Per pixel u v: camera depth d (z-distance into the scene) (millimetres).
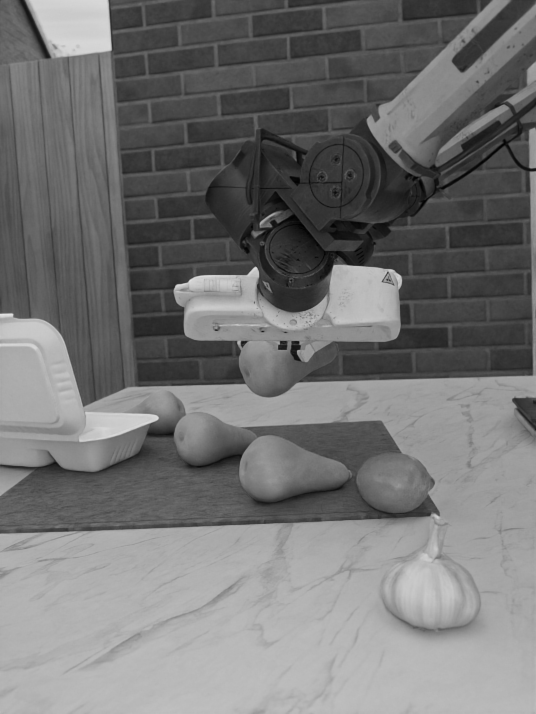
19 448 845
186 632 440
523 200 1966
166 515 658
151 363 2216
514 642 404
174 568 542
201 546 585
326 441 920
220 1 2034
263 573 524
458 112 431
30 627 456
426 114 430
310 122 2037
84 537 621
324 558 546
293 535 599
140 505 693
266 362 700
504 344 2028
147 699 369
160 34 2076
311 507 658
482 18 402
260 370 702
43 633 447
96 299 2218
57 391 748
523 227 1979
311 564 536
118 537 617
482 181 1979
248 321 606
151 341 2205
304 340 641
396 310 586
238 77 2054
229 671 392
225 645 421
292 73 2027
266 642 422
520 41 395
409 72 1975
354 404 1193
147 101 2111
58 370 740
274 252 511
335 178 461
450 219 2007
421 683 369
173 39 2072
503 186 1972
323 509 650
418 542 566
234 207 520
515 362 2028
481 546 550
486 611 443
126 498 718
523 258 1988
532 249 1992
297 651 410
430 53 1956
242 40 2040
